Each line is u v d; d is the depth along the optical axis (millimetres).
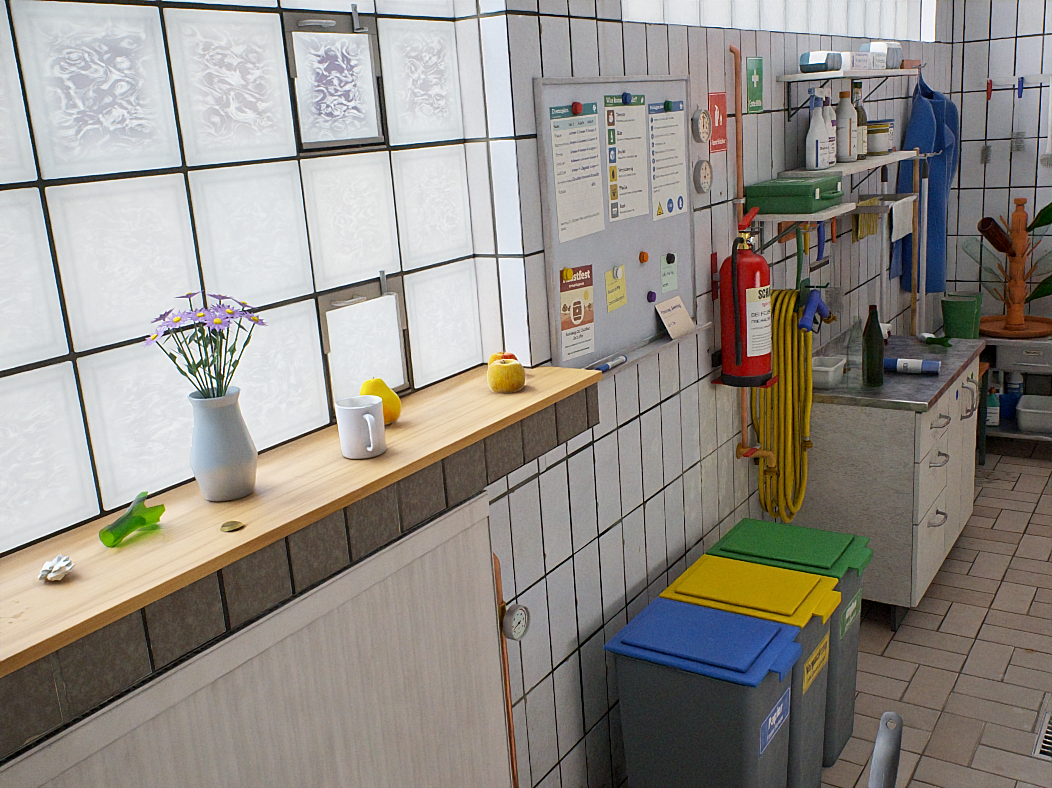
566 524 2497
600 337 2537
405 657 1823
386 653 1773
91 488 1564
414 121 2111
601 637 2694
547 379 2207
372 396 1806
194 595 1391
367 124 2010
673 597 2691
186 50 1641
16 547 1478
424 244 2172
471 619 1982
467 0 2169
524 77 2198
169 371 1663
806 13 3951
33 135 1450
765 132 3357
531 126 2235
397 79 2058
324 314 1946
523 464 2044
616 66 2519
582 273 2439
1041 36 5194
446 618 1908
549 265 2316
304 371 1911
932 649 3524
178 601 1370
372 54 2000
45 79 1451
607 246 2529
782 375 3349
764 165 3373
